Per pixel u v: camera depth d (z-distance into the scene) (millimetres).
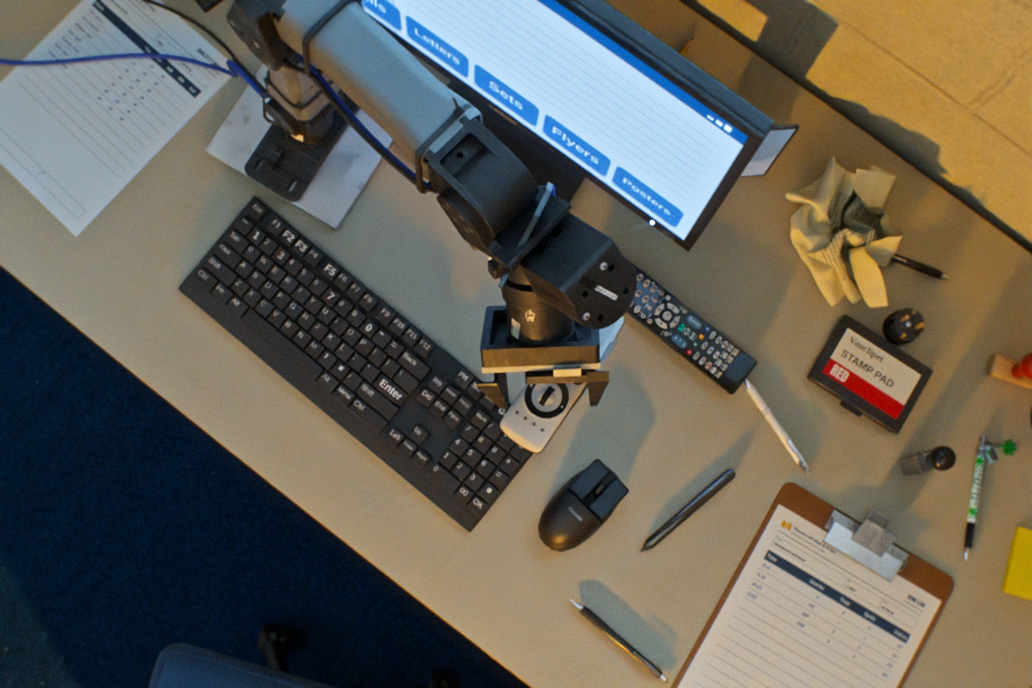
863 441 1255
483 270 1286
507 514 1240
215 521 1967
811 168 1308
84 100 1319
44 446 1988
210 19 1337
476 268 1286
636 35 907
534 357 924
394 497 1242
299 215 1296
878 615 1219
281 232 1271
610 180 1165
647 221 1187
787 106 1321
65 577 1949
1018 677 1211
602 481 1229
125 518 1967
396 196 1300
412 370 1244
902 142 1308
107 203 1298
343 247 1290
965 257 1291
